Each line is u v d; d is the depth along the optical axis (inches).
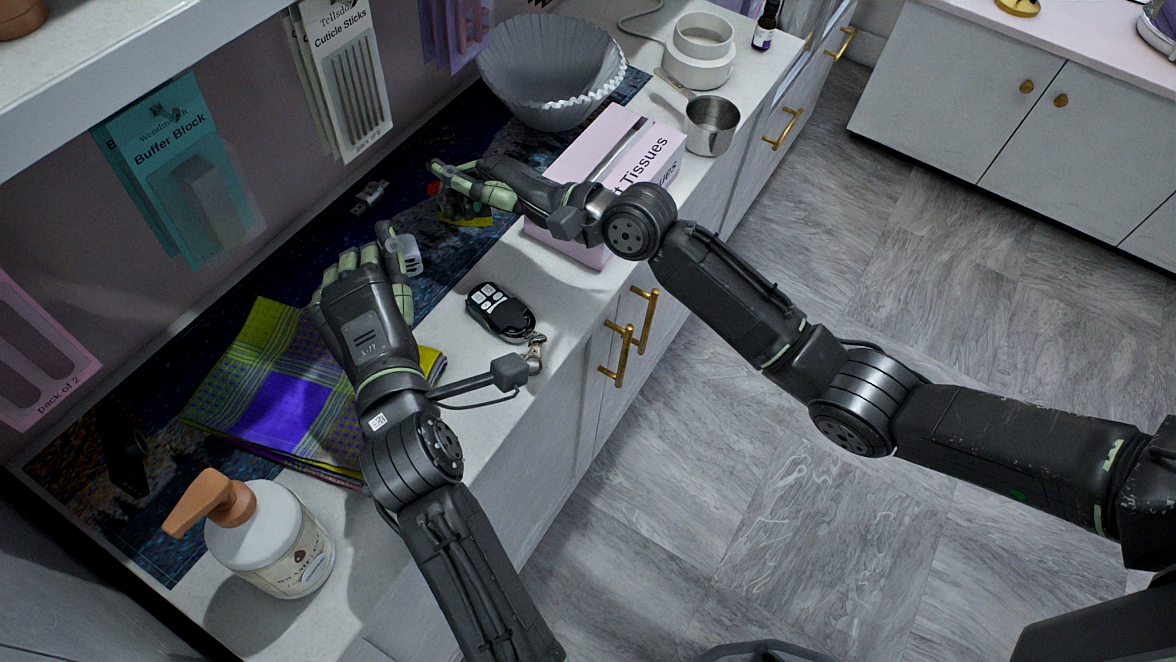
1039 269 78.91
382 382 21.18
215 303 30.52
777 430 64.64
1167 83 64.18
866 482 62.42
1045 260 79.79
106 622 19.21
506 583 19.94
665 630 54.05
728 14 46.57
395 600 29.32
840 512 60.63
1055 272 78.86
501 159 28.01
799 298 73.62
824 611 55.81
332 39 23.51
